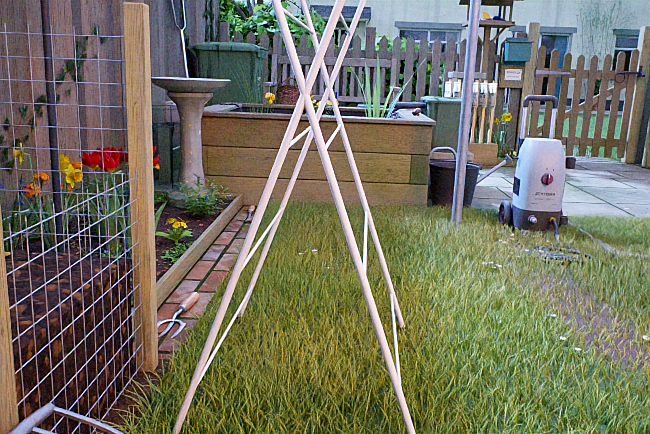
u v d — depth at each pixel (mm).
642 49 5526
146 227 1386
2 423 811
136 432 1224
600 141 5740
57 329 1058
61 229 1846
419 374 1508
